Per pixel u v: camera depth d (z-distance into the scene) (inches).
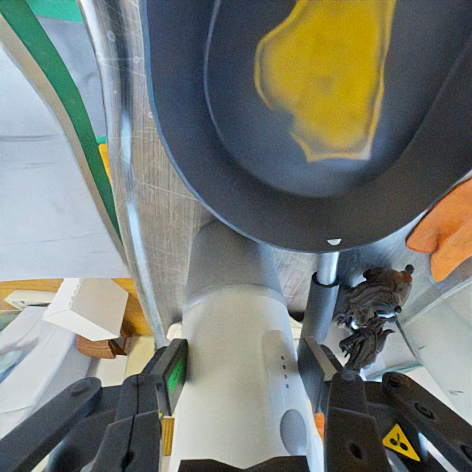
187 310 4.96
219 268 5.27
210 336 4.02
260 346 3.83
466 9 3.47
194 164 4.09
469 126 4.06
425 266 10.54
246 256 5.61
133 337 83.86
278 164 5.53
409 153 5.25
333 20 3.30
